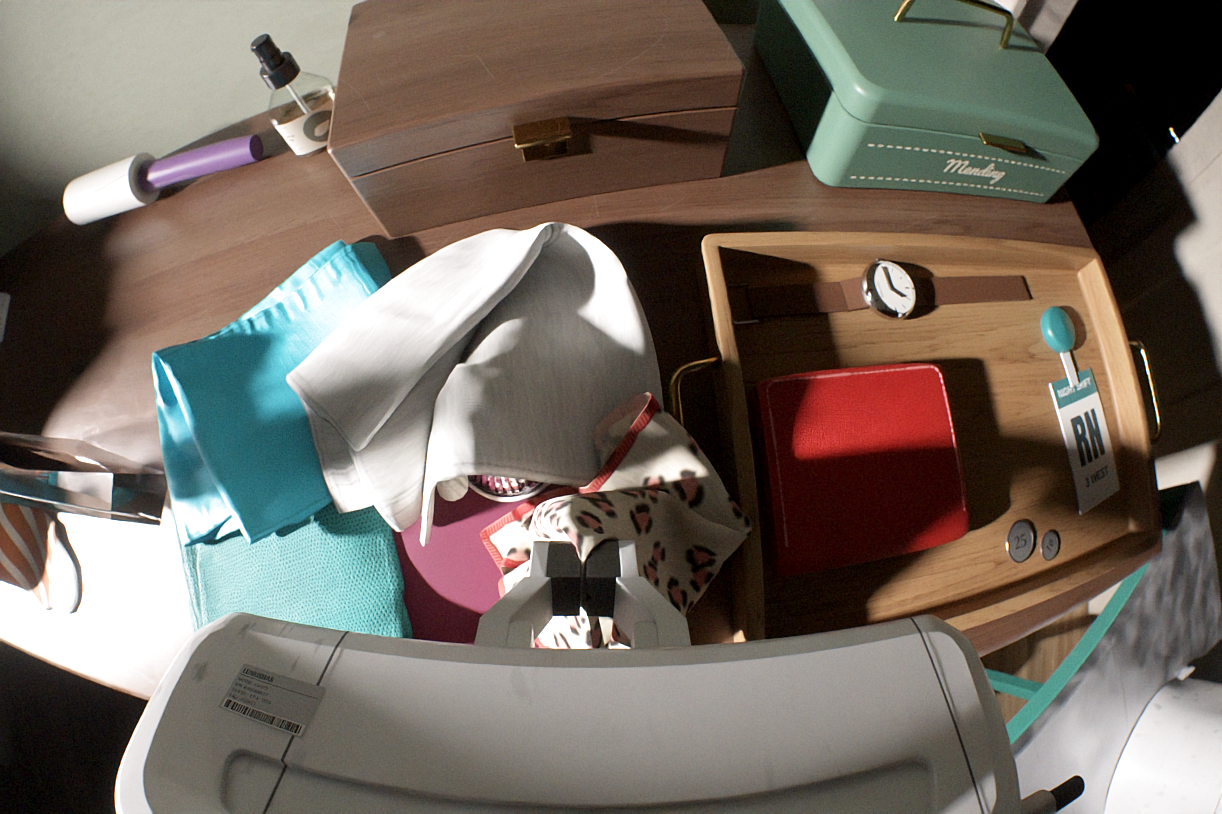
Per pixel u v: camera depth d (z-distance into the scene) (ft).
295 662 0.330
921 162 0.780
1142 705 0.508
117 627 0.847
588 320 0.786
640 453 0.665
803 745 0.254
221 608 0.797
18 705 3.580
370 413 0.743
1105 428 0.656
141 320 1.059
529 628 0.396
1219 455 1.255
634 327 0.750
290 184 1.092
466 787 0.252
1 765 2.785
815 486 0.694
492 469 0.602
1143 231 1.979
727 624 0.728
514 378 0.668
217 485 0.772
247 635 0.348
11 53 0.687
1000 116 0.612
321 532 0.817
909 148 0.746
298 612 0.781
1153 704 0.479
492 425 0.625
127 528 0.909
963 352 0.763
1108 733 0.528
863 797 0.215
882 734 0.245
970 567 0.663
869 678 0.287
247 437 0.833
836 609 0.689
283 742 0.268
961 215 0.856
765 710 0.283
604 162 0.869
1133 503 0.589
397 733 0.284
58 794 3.183
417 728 0.289
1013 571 0.641
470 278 0.786
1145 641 0.570
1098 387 0.686
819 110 0.807
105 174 1.043
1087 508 0.627
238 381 0.892
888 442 0.693
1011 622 0.630
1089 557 0.599
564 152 0.824
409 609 0.793
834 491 0.687
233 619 0.362
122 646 0.834
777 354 0.814
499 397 0.640
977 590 0.649
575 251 0.800
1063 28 4.479
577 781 0.254
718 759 0.257
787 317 0.828
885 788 0.215
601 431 0.680
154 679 0.806
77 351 1.082
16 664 3.747
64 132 1.067
